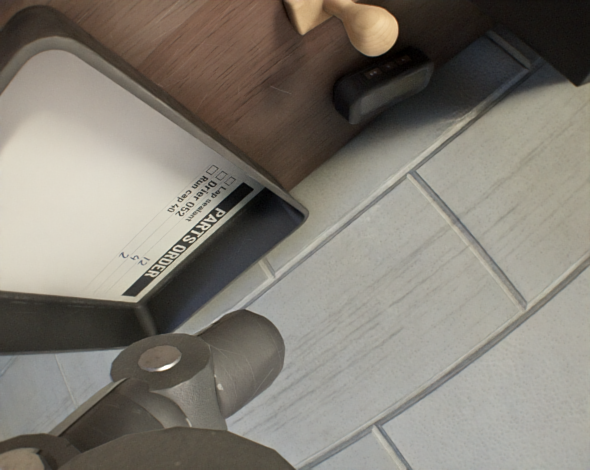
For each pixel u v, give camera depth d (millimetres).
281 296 458
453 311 389
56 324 334
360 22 216
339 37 301
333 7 235
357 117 362
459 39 402
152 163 291
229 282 432
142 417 54
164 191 327
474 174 406
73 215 280
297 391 431
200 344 72
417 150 432
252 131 340
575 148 370
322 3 240
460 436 363
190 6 207
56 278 325
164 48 221
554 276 360
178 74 244
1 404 622
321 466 406
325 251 449
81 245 313
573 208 363
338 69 336
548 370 345
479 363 371
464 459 357
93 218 297
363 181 448
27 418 587
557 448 326
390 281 418
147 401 57
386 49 227
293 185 466
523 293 368
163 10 199
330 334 430
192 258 449
